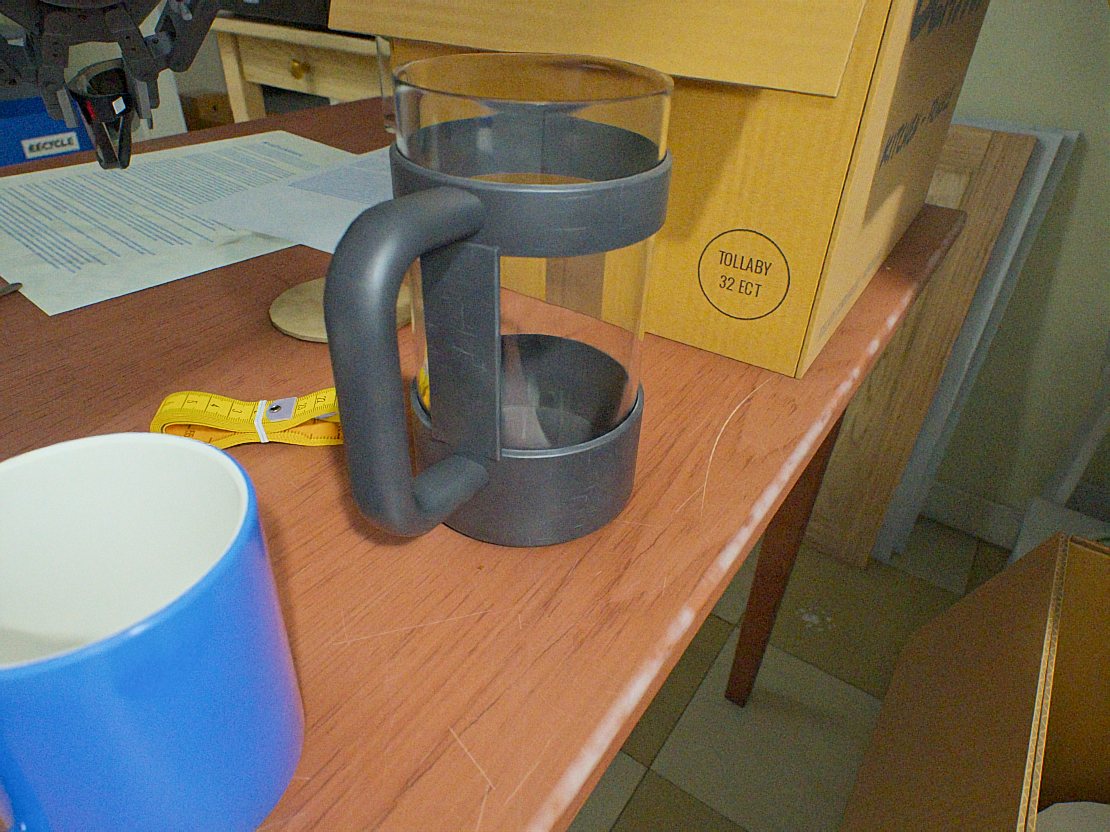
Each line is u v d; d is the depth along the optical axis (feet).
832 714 3.560
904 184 1.738
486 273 0.750
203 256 1.770
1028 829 1.169
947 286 3.764
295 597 0.899
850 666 3.798
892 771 1.635
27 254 1.742
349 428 0.694
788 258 1.286
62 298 1.554
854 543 4.353
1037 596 1.612
